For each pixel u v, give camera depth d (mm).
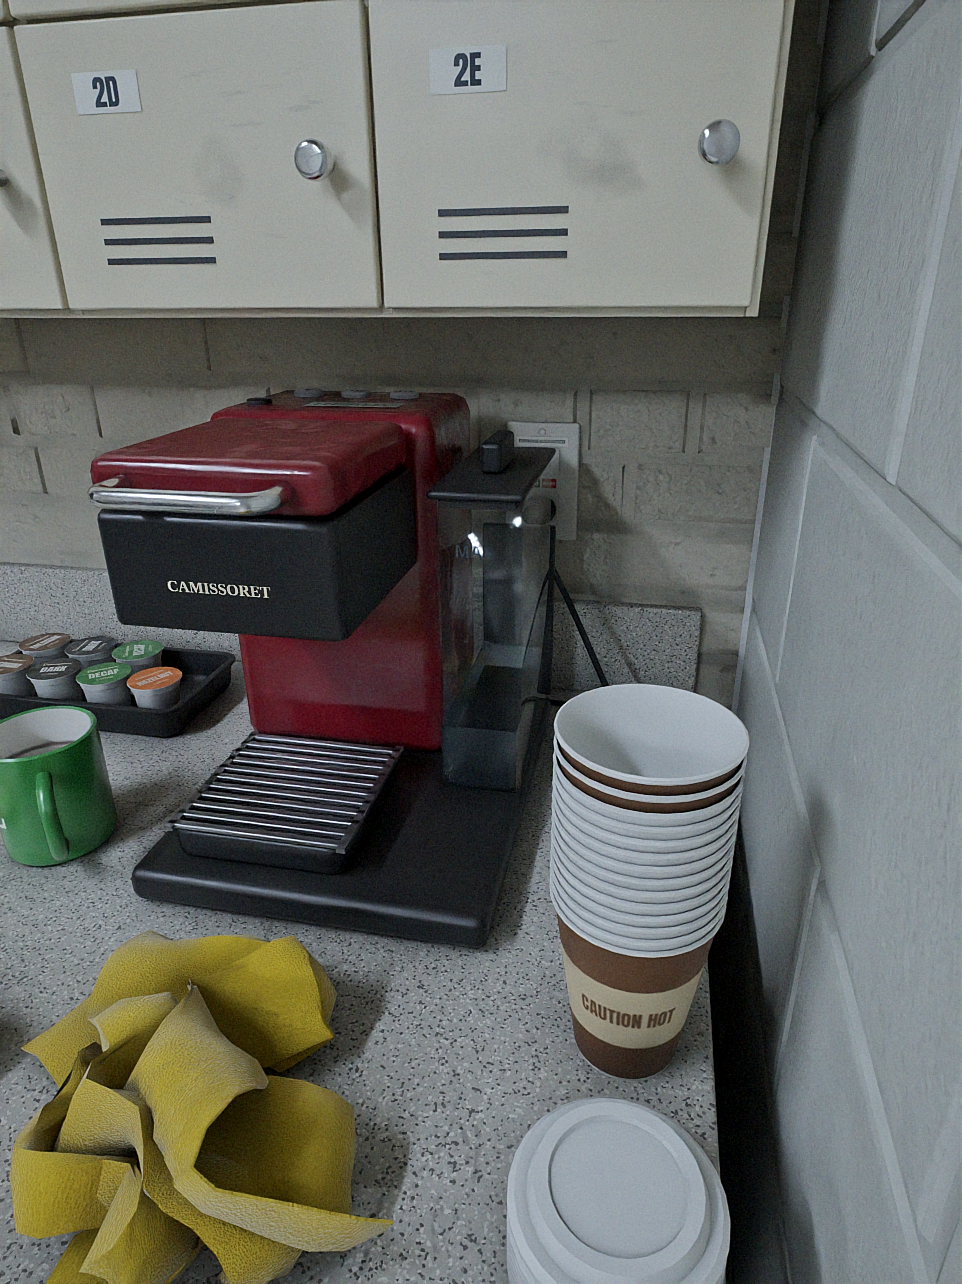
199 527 467
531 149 471
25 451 909
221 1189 320
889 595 345
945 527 291
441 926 518
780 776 572
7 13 504
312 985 450
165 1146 336
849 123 500
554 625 838
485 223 492
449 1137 414
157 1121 346
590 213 478
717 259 474
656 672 835
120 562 488
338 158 494
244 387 830
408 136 482
